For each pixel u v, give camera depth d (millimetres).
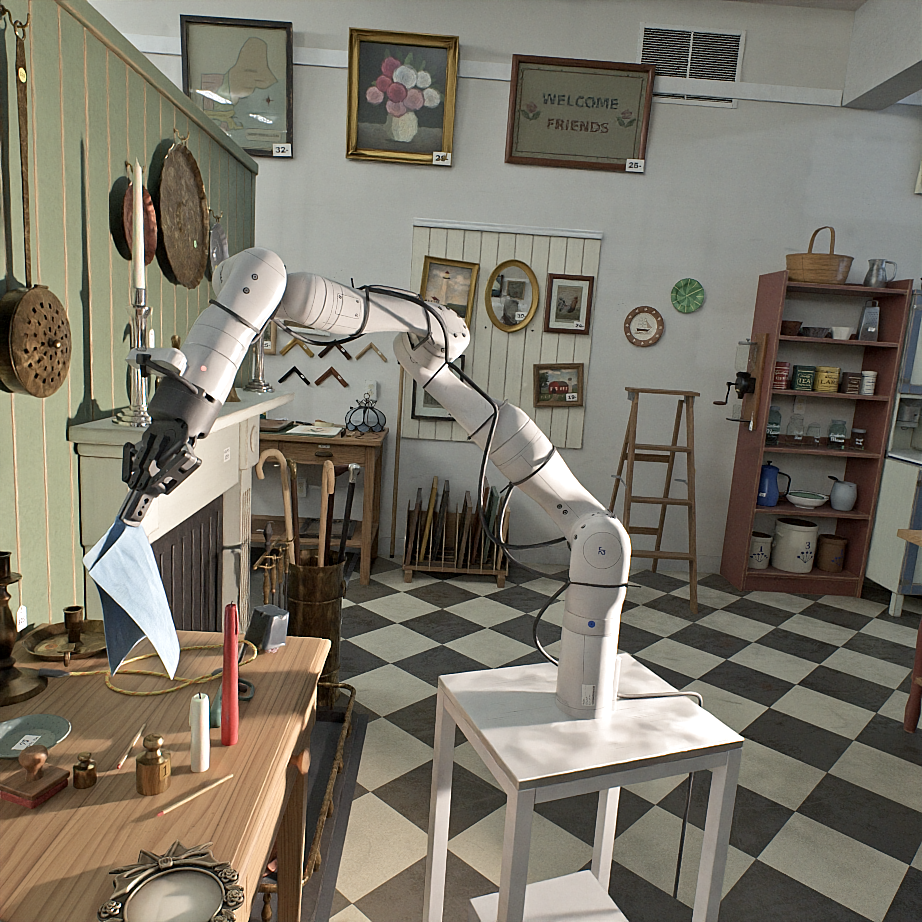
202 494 1899
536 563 4498
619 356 4309
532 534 4489
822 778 2365
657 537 4381
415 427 4345
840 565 4303
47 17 1181
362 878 1797
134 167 1313
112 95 1420
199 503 1879
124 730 958
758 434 4106
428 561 4130
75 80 1279
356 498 4425
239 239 2341
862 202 4186
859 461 4294
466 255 4178
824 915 1777
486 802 2127
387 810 2061
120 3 3921
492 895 1347
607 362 4314
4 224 1105
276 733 975
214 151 2044
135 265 1339
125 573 803
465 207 4143
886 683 3113
